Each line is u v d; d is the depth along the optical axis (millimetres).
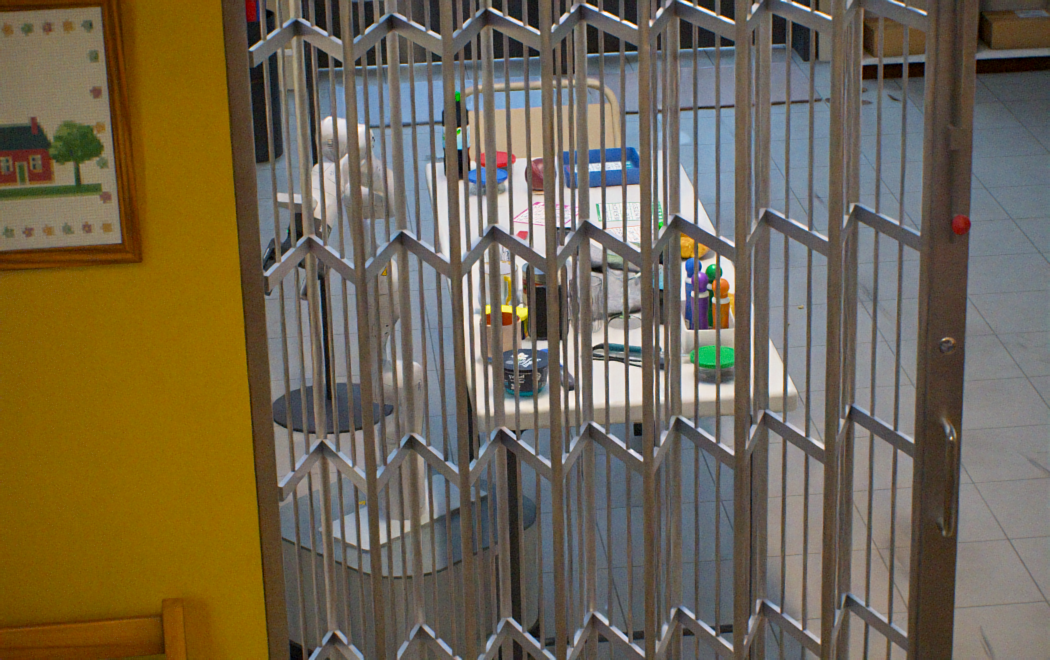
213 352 3526
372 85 9360
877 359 6792
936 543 3790
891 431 3808
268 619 3723
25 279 3460
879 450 6251
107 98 3368
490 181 3713
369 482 3677
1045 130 8634
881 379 6664
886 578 5620
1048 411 6441
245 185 3479
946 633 3849
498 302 3783
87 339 3500
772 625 5435
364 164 4734
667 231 3709
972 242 7619
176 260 3472
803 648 3921
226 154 3424
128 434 3558
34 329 3487
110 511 3597
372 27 3537
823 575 3811
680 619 3996
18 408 3527
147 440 3564
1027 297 7185
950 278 3636
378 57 3574
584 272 3779
